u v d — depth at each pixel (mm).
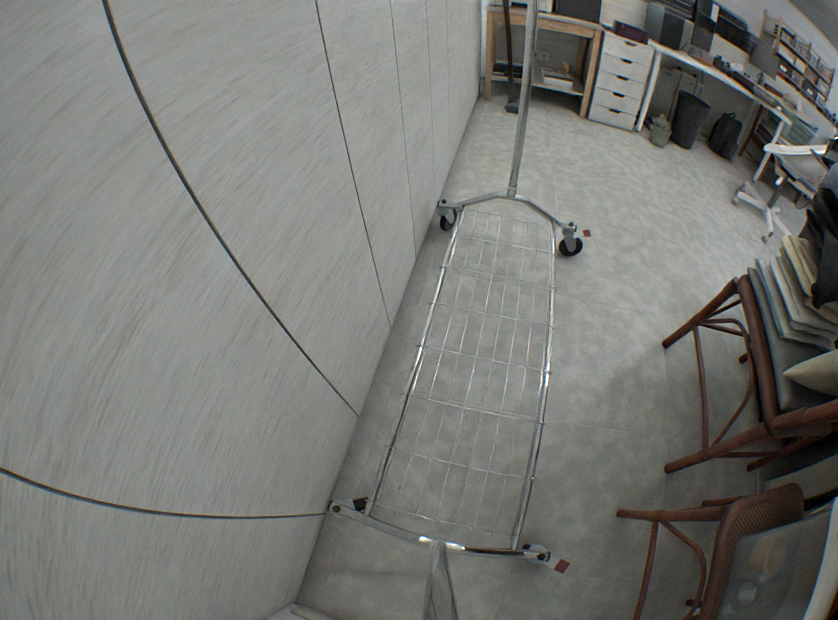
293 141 377
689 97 1533
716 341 905
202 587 274
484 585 609
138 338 218
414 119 832
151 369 235
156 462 237
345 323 681
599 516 671
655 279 1092
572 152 1619
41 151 93
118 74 129
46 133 92
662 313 1004
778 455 464
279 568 505
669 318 989
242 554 381
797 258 369
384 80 583
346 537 710
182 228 248
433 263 1206
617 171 1513
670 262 1135
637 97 1578
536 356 969
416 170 963
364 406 924
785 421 304
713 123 1767
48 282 125
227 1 185
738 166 1670
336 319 633
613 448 776
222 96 242
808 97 877
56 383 133
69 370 147
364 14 422
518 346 994
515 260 1188
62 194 122
